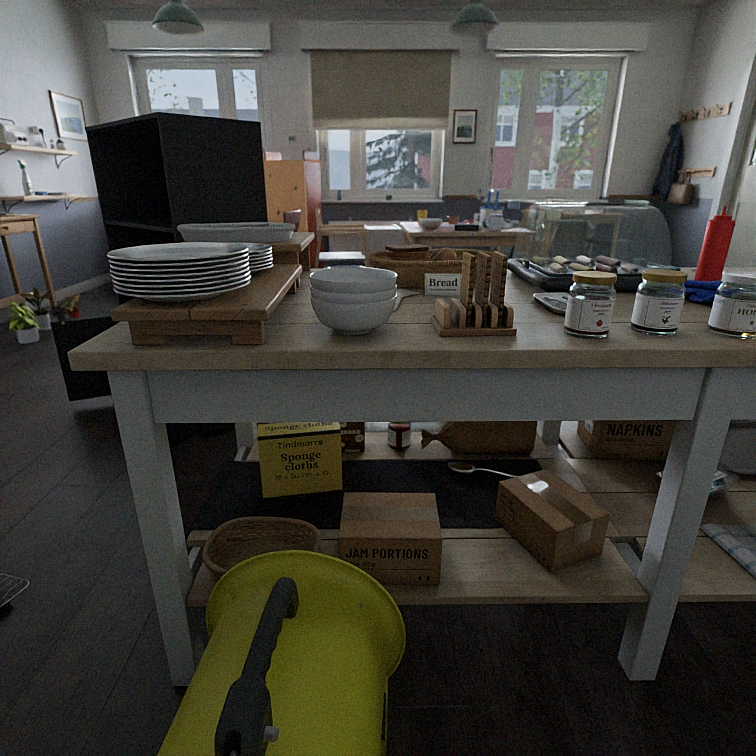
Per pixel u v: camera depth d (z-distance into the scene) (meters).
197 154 1.790
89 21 5.040
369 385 0.838
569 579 1.048
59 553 1.469
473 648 1.167
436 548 0.997
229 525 1.131
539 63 5.357
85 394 2.434
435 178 5.766
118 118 5.362
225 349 0.772
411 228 3.319
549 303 1.044
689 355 0.776
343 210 5.735
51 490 1.772
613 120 5.522
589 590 1.020
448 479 1.401
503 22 4.978
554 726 1.000
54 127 4.591
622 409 0.861
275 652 0.714
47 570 1.405
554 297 1.098
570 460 1.498
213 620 0.941
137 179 2.303
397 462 1.485
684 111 5.302
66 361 2.350
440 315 0.861
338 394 0.844
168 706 1.039
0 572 1.397
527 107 5.506
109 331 0.867
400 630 0.911
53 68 4.581
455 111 5.358
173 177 1.750
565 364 0.779
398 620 0.903
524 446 1.513
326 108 5.315
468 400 0.851
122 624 1.232
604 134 5.619
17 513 1.648
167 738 0.664
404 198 5.839
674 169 5.375
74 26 4.916
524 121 5.557
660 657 1.064
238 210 1.961
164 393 0.839
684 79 5.293
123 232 2.317
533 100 5.486
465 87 5.295
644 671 1.079
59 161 4.663
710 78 4.900
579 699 1.052
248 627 0.765
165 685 1.082
